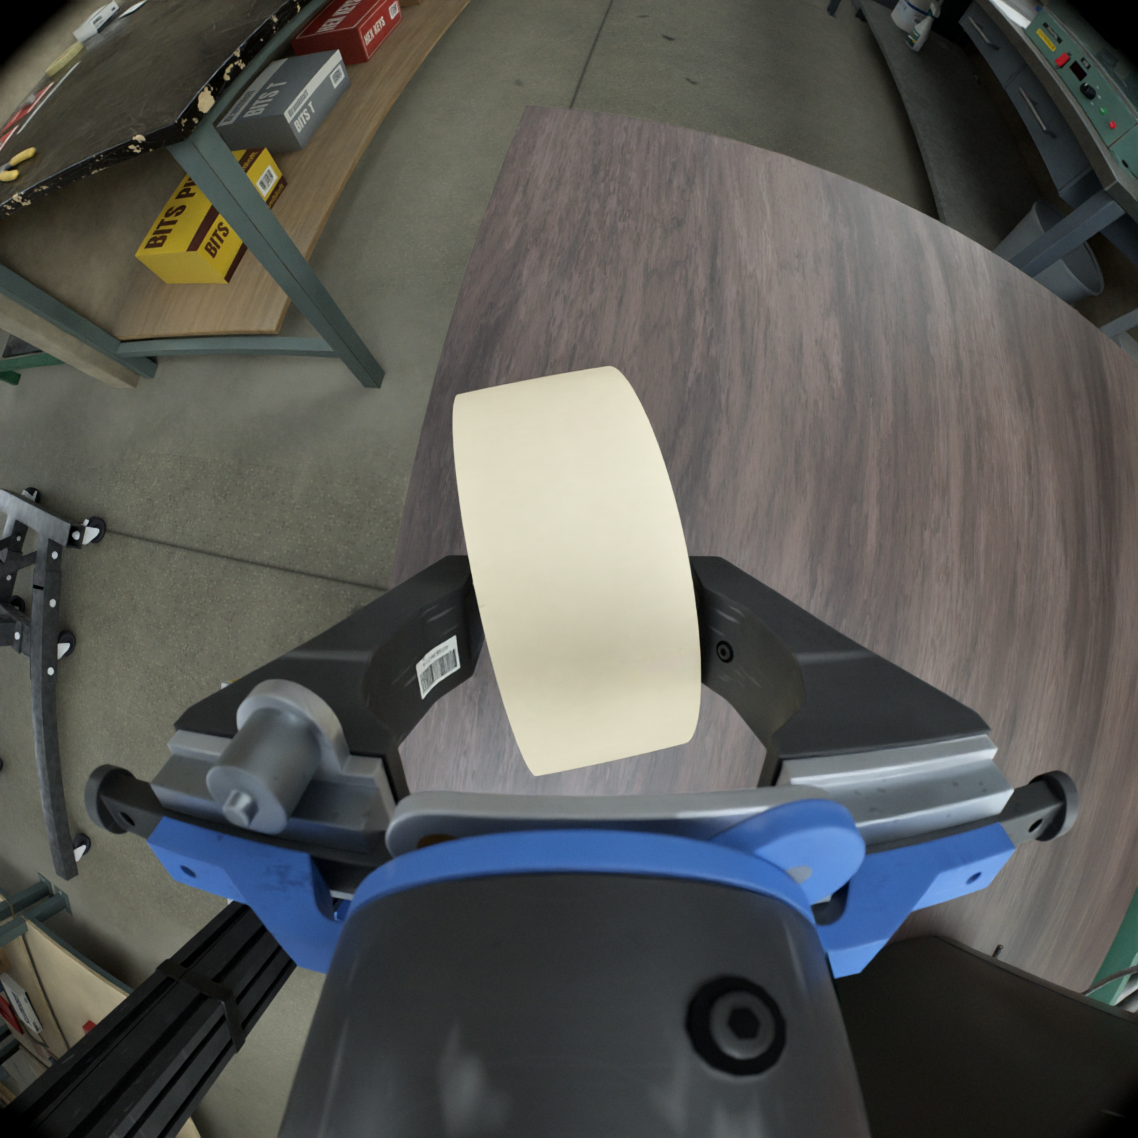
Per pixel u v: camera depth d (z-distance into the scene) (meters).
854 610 0.251
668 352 0.253
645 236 0.256
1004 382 0.261
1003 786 0.059
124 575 1.005
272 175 0.800
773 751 0.072
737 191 0.260
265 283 0.854
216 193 0.391
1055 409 0.263
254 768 0.053
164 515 1.015
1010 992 0.145
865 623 0.251
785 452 0.253
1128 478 0.265
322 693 0.083
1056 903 0.249
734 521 0.251
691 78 1.111
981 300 0.264
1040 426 0.261
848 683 0.084
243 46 0.252
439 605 0.118
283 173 0.867
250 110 0.730
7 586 0.877
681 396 0.252
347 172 0.870
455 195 1.066
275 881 0.056
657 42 1.118
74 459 1.010
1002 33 0.376
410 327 1.049
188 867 0.058
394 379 1.043
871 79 1.150
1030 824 0.059
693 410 0.252
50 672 0.869
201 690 1.003
